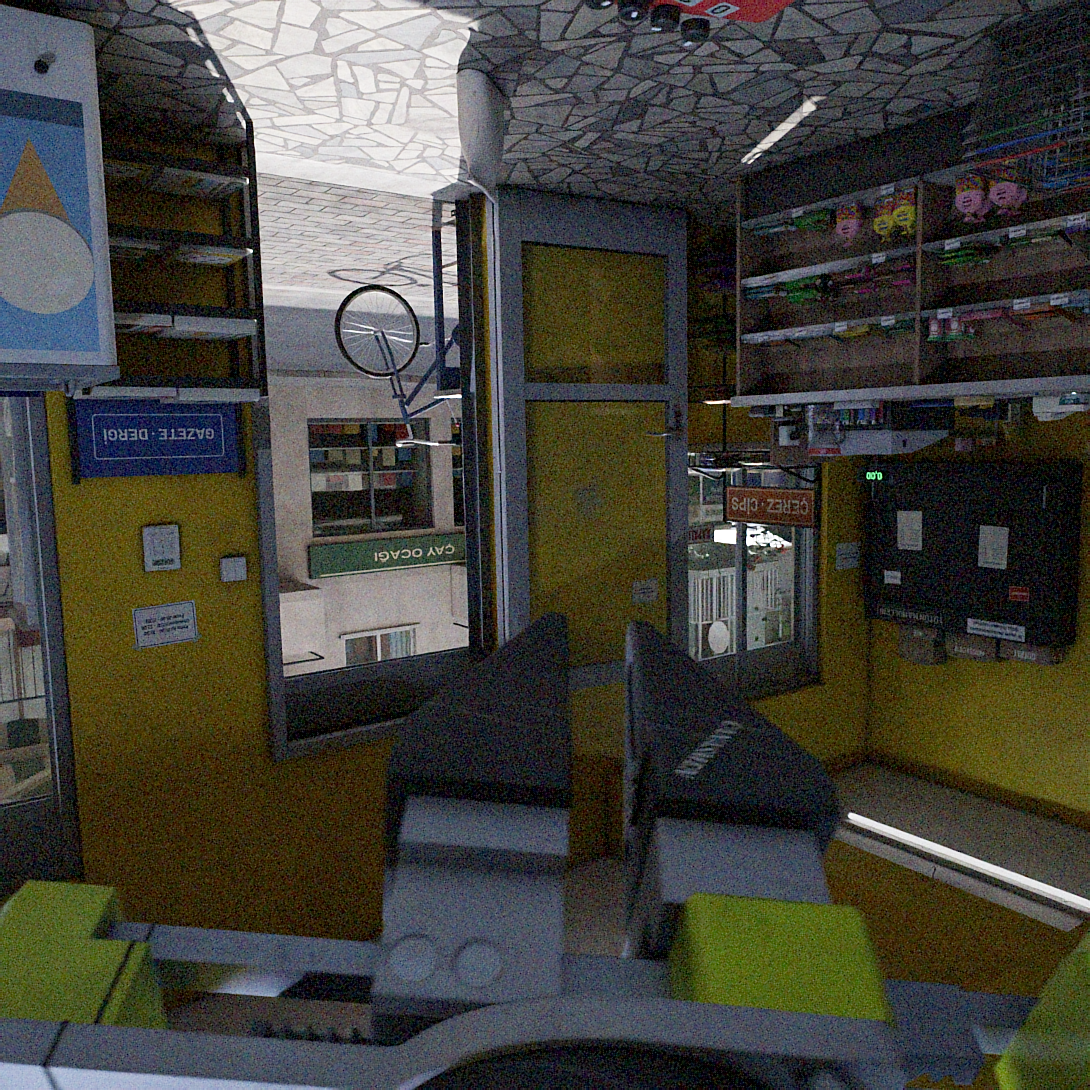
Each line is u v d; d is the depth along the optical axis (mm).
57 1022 107
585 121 2995
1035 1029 128
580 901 4013
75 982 119
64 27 2091
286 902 3517
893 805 4978
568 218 3881
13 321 2076
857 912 117
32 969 119
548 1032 100
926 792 5149
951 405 3360
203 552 3239
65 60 2097
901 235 3286
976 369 3105
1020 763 4868
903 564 5132
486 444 3985
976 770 5070
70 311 2140
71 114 2111
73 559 3001
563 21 2272
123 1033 107
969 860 4195
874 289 3307
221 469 3236
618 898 4032
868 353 3432
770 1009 104
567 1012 101
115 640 3093
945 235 3122
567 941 3696
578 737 4295
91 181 2146
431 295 6556
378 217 4232
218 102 2770
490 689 153
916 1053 116
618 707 4425
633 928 143
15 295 2074
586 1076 97
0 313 2060
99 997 117
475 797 131
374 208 4066
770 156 3411
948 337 3016
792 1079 103
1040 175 2889
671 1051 100
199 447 3187
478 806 131
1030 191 2858
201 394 2930
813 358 3631
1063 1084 121
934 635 5032
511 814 130
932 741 5272
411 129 3041
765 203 3581
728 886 124
